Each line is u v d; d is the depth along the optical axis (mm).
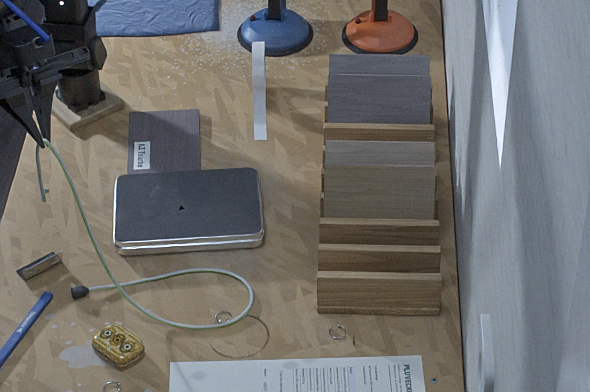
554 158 962
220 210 1856
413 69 1981
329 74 1948
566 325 894
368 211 1810
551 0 988
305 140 2004
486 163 1455
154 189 1890
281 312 1751
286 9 2207
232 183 1897
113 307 1762
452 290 1775
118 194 1883
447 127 2021
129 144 1988
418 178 1800
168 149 1979
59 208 1903
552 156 972
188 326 1729
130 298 1728
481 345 1375
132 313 1754
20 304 1768
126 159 1978
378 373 1673
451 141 1984
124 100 2080
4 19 1609
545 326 991
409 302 1731
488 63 1451
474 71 1621
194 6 2259
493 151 1384
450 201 1901
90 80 2017
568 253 892
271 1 2154
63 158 1982
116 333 1700
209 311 1754
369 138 1936
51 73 1648
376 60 1981
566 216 903
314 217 1882
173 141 1992
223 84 2106
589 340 806
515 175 1192
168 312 1754
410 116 1952
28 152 1993
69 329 1735
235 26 2218
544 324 996
